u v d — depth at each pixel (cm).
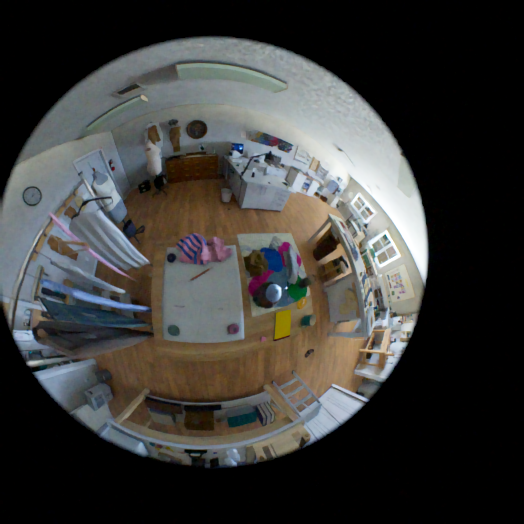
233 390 64.9
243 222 205.5
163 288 61.6
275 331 47.7
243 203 205.9
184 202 232.2
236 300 59.3
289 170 267.0
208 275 66.2
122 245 46.2
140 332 52.0
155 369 80.3
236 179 208.2
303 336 100.9
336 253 179.0
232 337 48.7
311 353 76.8
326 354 61.1
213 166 248.1
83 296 14.7
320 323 104.5
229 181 264.9
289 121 85.1
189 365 92.3
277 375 70.4
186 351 43.8
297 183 269.5
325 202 333.1
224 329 51.3
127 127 89.6
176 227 197.7
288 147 175.5
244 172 158.4
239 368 89.2
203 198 238.6
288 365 77.1
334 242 125.3
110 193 88.8
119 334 35.6
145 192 268.4
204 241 73.4
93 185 59.3
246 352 43.2
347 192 209.0
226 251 72.6
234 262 70.2
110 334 29.1
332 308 104.8
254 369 85.3
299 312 52.1
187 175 263.2
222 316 55.0
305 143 139.1
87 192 101.9
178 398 51.1
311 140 116.5
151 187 280.8
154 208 226.5
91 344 10.7
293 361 79.1
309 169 230.4
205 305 58.0
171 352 42.4
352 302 58.0
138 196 261.2
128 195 274.0
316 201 306.4
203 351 44.3
